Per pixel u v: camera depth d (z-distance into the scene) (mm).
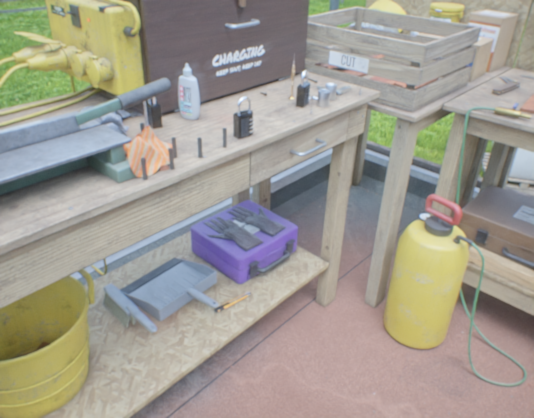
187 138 1168
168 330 1486
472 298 1990
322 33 1625
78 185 956
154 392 1298
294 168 2597
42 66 1188
